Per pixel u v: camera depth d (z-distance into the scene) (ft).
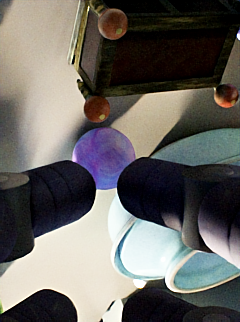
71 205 0.493
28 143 0.971
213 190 0.426
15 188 0.432
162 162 0.509
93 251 1.415
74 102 0.933
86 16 0.755
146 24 0.721
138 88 0.793
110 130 0.968
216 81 0.854
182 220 0.465
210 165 0.483
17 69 0.824
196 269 1.176
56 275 1.441
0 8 0.728
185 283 1.167
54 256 1.351
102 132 0.958
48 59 0.833
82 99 0.935
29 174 0.476
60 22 0.786
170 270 1.045
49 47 0.815
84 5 0.753
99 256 1.453
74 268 1.451
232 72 1.043
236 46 0.986
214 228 0.408
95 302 1.704
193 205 0.445
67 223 0.505
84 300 1.655
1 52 0.787
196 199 0.441
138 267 1.144
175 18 0.735
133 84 0.784
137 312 0.537
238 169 0.466
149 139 1.111
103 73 0.746
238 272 1.212
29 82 0.855
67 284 1.514
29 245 0.455
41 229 0.468
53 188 0.476
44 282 1.446
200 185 0.436
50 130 0.966
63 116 0.951
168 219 0.474
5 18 0.744
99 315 1.810
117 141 0.950
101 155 0.934
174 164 0.497
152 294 0.551
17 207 0.436
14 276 1.352
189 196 0.448
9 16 0.744
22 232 0.444
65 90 0.901
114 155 0.938
